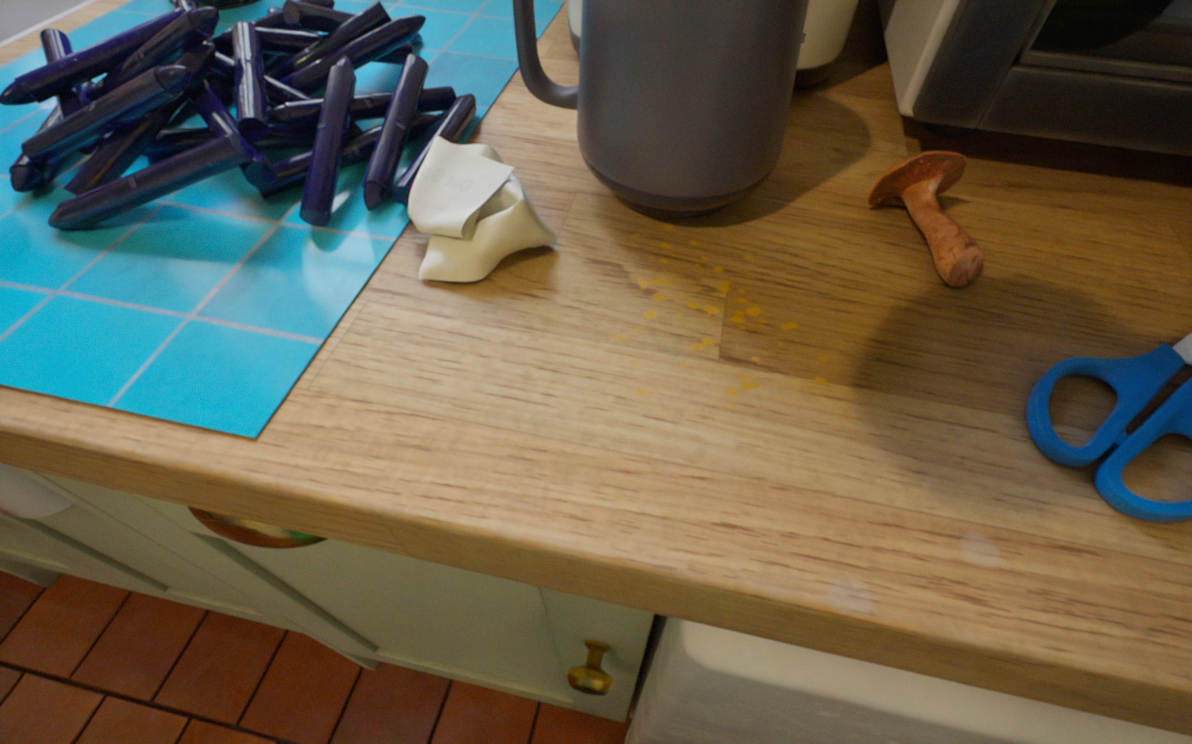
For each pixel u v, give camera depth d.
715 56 0.182
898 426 0.183
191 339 0.196
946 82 0.245
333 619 0.635
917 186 0.233
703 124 0.199
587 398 0.186
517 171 0.265
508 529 0.158
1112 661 0.141
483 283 0.218
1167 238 0.247
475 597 0.387
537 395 0.186
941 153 0.220
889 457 0.175
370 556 0.360
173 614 0.978
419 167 0.244
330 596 0.540
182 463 0.168
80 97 0.262
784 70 0.199
